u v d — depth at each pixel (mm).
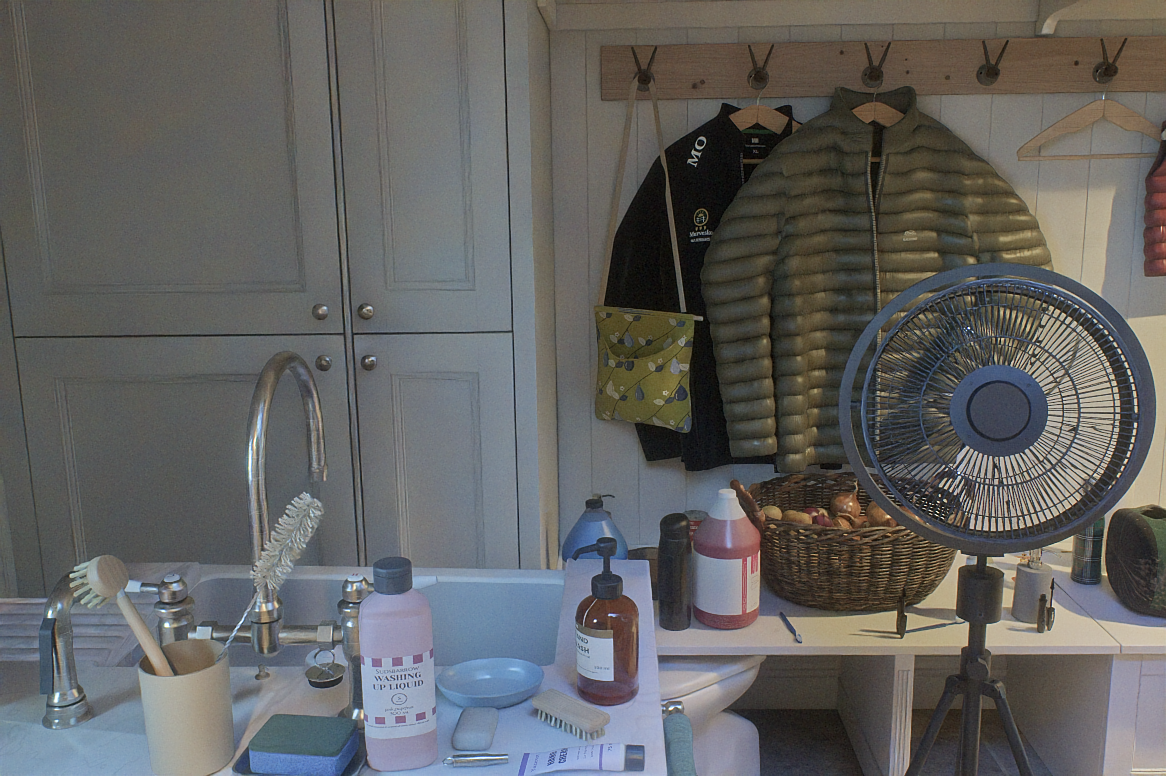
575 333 2863
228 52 2084
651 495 2948
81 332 2190
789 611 2520
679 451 2843
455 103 2092
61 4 2074
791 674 3023
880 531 2407
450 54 2074
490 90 2073
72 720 1181
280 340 2183
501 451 2219
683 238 2726
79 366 2205
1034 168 2747
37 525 2284
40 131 2124
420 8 2058
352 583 1148
